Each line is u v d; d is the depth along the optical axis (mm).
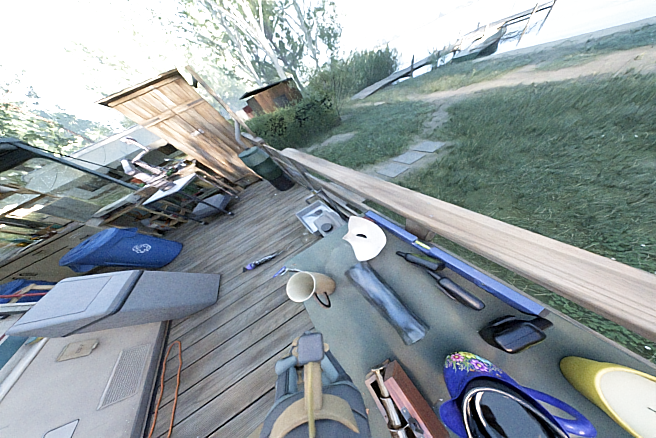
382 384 242
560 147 1774
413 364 277
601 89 2174
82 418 770
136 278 987
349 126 4886
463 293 283
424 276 367
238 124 1622
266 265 1408
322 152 4085
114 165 3967
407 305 339
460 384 190
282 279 1247
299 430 88
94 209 2230
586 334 240
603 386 182
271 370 859
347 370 300
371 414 254
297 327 966
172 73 1567
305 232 1540
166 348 1163
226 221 2256
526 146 1927
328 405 97
